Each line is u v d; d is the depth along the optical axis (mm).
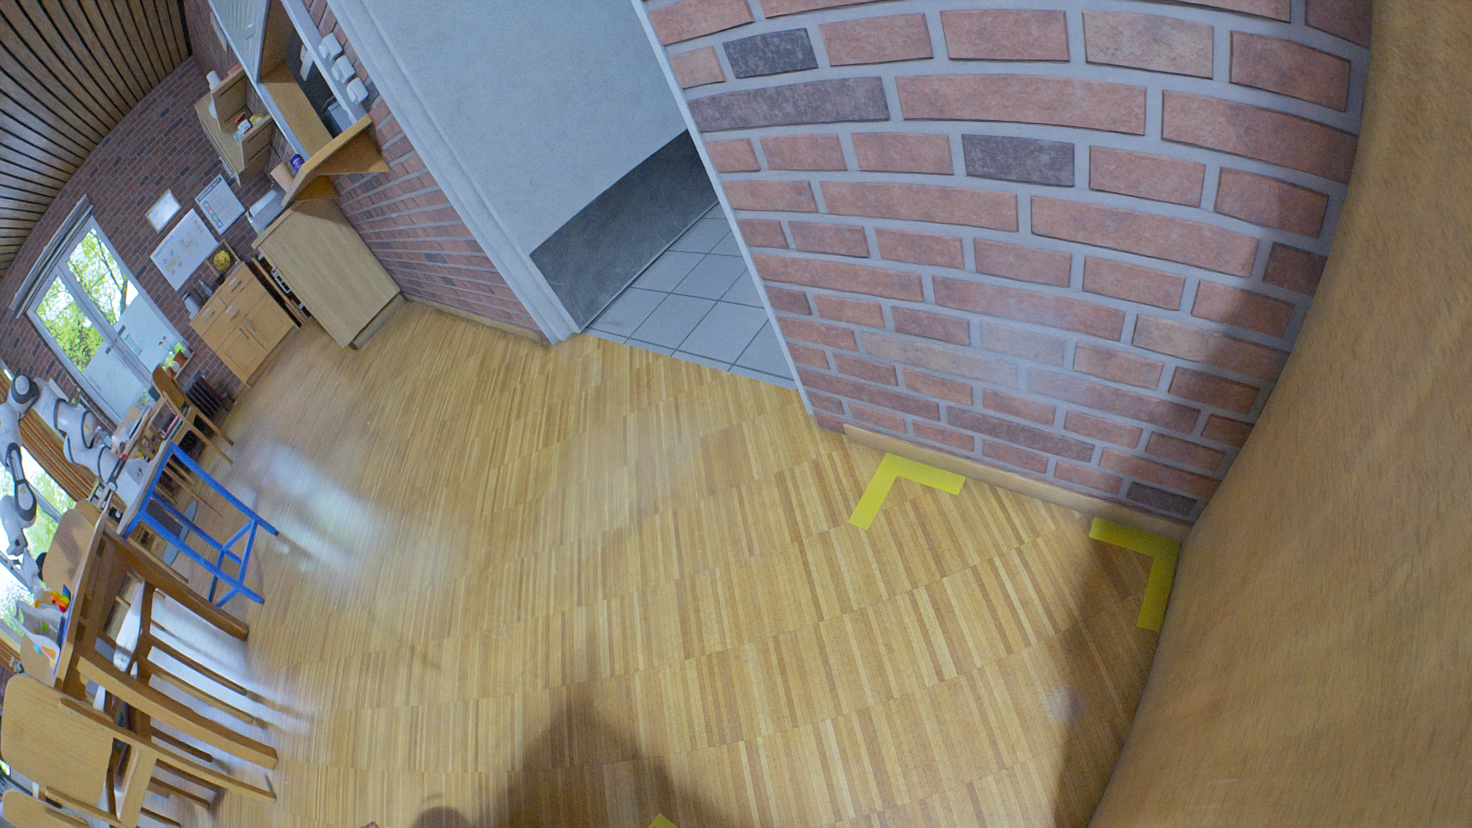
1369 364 200
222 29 1190
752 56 506
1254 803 166
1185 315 439
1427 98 89
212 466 2609
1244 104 260
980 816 538
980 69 393
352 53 907
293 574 1373
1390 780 62
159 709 567
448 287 1923
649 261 1758
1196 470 567
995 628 712
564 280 1526
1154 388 525
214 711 1041
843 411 981
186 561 1871
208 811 739
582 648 911
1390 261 170
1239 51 232
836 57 459
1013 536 797
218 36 1377
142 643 741
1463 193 78
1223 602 397
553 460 1284
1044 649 662
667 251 1802
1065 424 666
